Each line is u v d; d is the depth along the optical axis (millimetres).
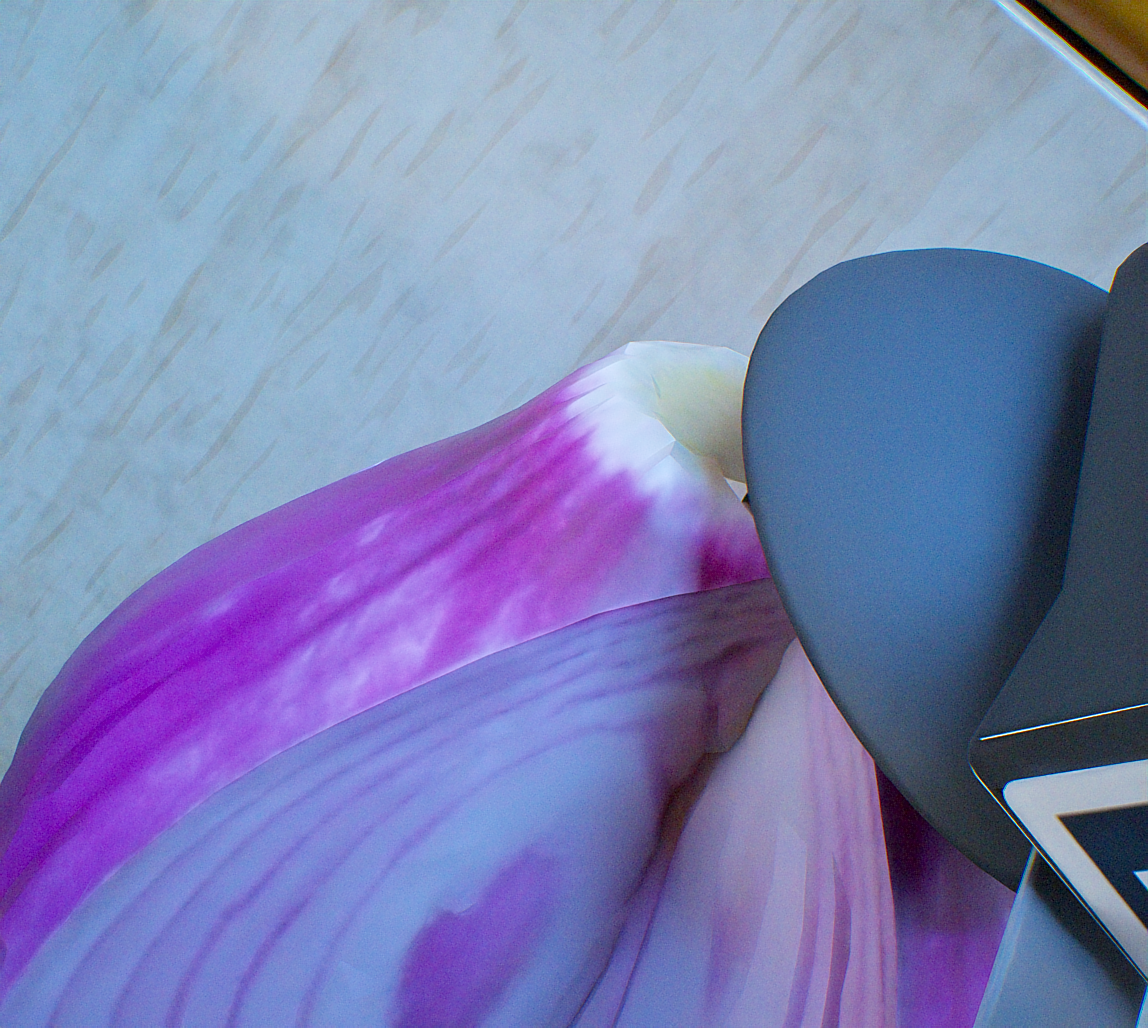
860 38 177
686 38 181
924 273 143
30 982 157
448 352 197
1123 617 113
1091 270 179
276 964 161
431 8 185
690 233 187
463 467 156
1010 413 134
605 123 185
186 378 204
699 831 158
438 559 152
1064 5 174
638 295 190
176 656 159
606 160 186
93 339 205
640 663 150
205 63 192
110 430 208
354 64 189
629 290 190
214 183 196
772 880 153
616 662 149
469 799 154
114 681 162
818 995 151
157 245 200
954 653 131
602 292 191
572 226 189
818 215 184
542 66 185
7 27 196
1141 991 122
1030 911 120
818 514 134
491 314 194
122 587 214
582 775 154
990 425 134
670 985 161
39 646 220
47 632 219
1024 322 139
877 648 132
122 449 209
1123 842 114
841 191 182
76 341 206
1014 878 134
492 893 160
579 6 182
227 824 153
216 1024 164
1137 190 176
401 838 156
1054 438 134
